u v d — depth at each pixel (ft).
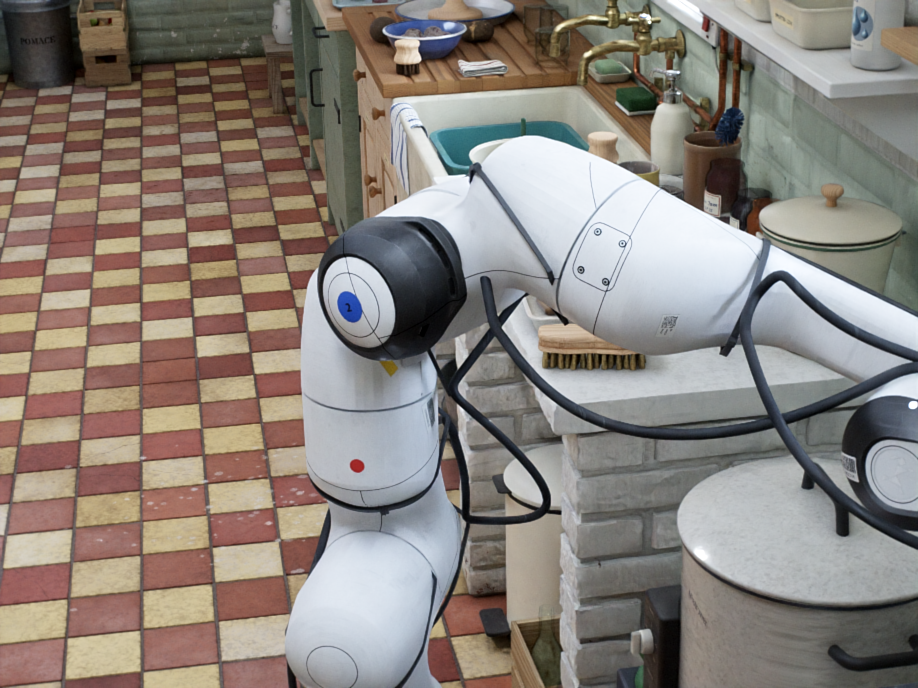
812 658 6.380
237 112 23.407
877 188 8.504
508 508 10.753
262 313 16.557
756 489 6.940
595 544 7.988
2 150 21.998
